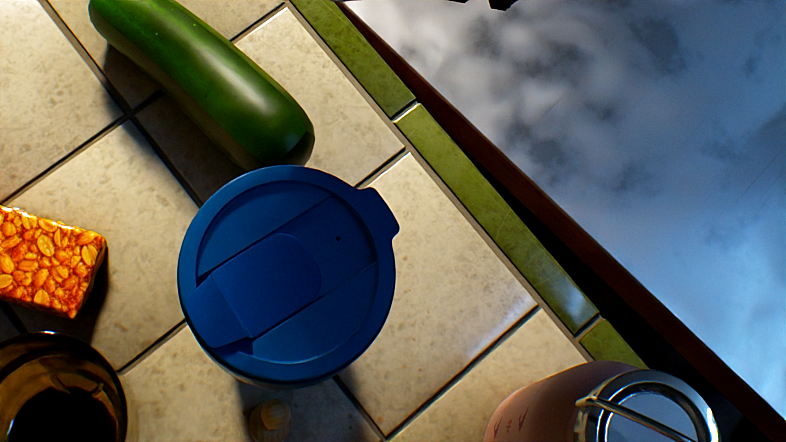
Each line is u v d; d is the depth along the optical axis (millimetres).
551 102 833
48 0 675
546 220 844
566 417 492
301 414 602
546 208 828
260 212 512
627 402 459
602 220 804
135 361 606
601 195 810
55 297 600
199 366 607
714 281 794
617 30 858
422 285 631
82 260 608
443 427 605
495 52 844
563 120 828
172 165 646
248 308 496
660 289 789
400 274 633
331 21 684
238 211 511
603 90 839
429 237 641
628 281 800
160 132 652
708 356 784
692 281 793
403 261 635
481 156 854
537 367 620
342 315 498
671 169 821
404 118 666
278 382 487
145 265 623
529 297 634
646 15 864
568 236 833
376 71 675
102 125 650
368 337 494
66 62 662
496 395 613
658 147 827
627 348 628
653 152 825
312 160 652
